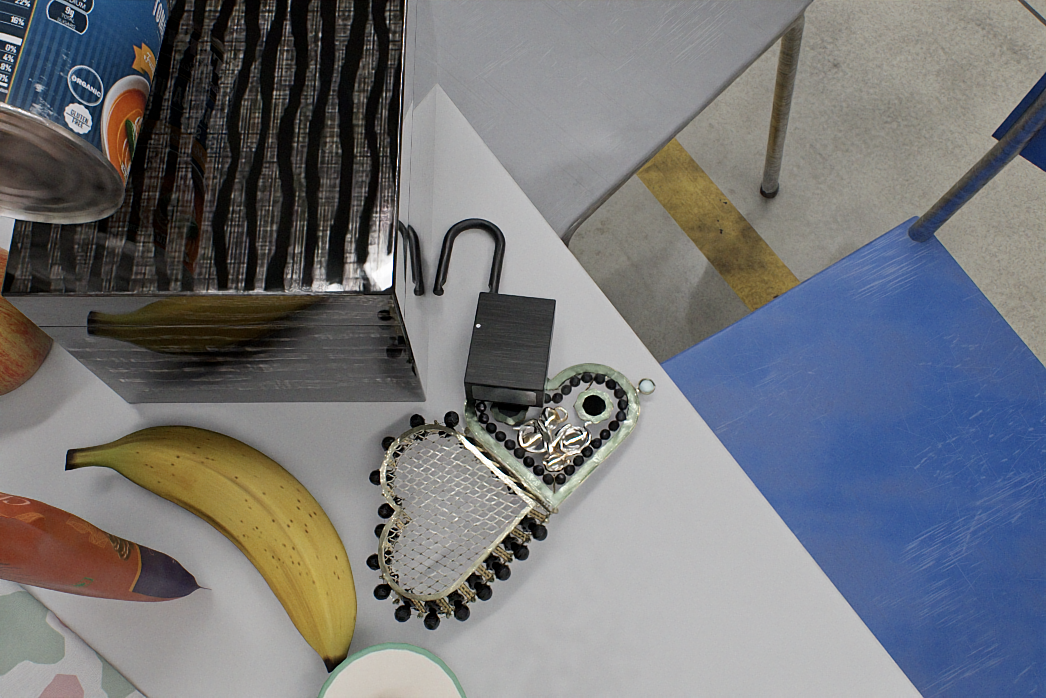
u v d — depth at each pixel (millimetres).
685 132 1453
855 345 870
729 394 857
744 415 850
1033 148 780
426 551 508
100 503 518
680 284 1369
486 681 486
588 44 985
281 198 422
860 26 1514
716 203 1412
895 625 790
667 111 958
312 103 439
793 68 1113
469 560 506
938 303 877
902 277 886
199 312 424
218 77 444
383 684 456
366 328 440
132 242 416
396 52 447
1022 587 798
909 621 792
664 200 1415
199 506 488
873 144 1443
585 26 994
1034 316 1349
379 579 503
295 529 476
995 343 862
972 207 1406
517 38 985
